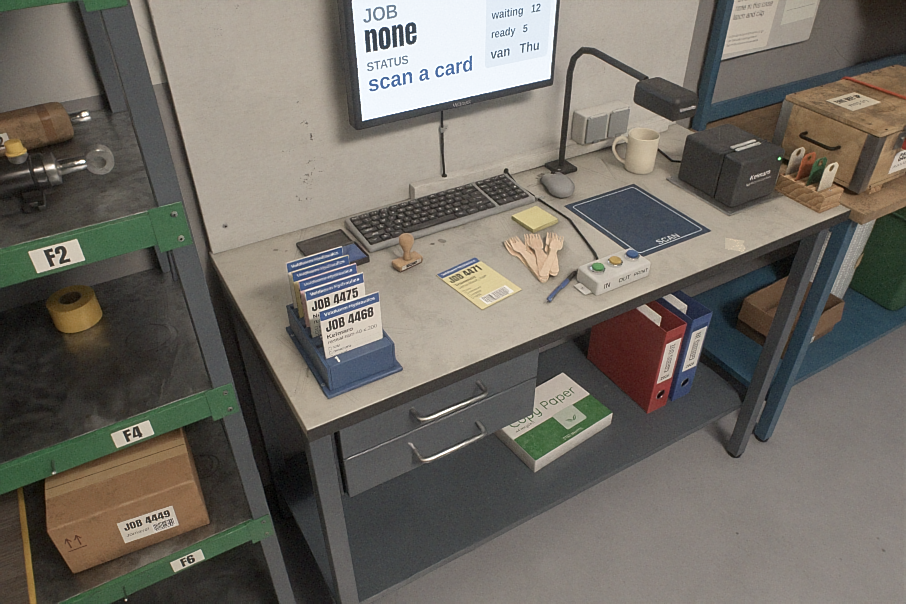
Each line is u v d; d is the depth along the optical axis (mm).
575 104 1803
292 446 1993
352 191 1599
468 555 1955
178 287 1409
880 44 2420
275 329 1304
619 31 1747
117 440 1124
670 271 1448
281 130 1431
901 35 2457
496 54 1484
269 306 1359
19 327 1310
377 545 1733
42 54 1170
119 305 1363
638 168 1777
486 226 1591
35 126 1094
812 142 1781
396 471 1335
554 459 1941
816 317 1954
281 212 1534
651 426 2041
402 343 1271
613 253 1502
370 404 1152
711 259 1483
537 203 1673
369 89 1377
